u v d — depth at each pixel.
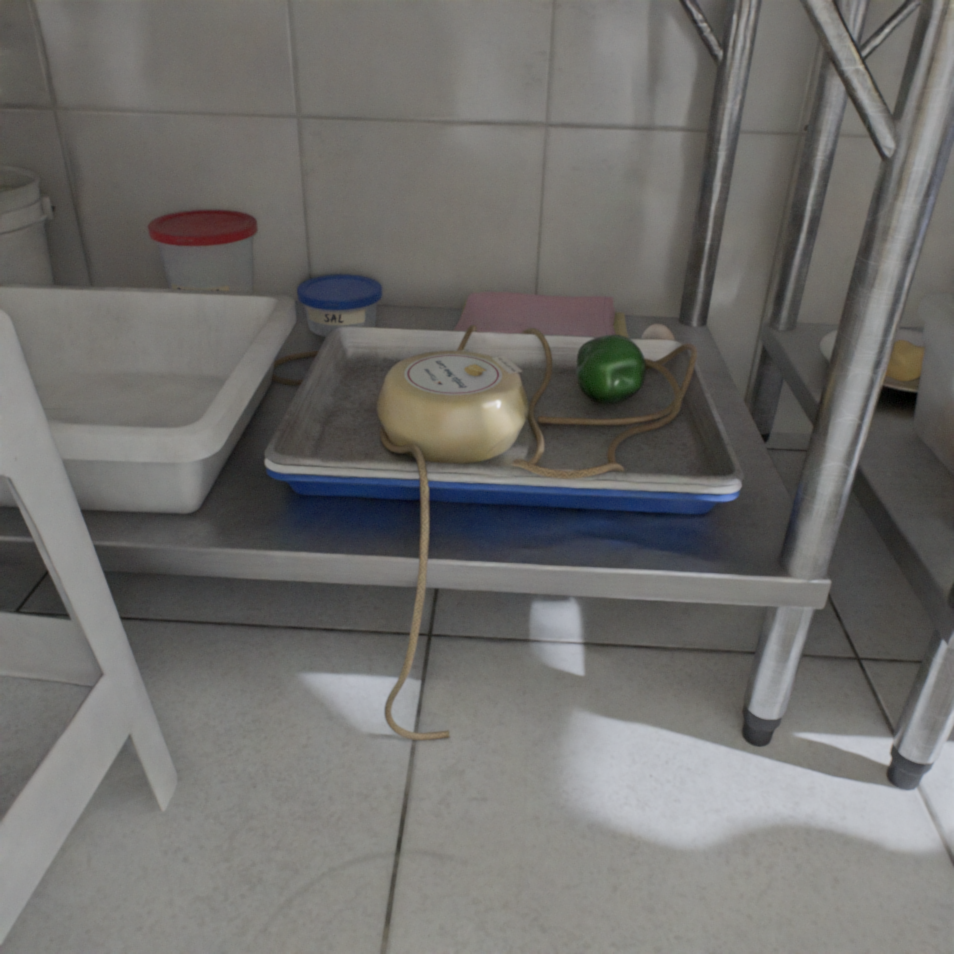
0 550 0.711
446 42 1.074
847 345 0.589
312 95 1.115
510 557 0.699
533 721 0.810
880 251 0.551
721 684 0.858
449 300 1.247
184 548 0.701
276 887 0.660
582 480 0.723
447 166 1.151
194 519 0.735
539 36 1.065
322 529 0.726
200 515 0.740
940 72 0.494
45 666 0.702
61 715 0.803
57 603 0.940
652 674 0.868
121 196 1.195
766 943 0.631
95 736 0.609
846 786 0.755
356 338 0.988
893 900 0.663
